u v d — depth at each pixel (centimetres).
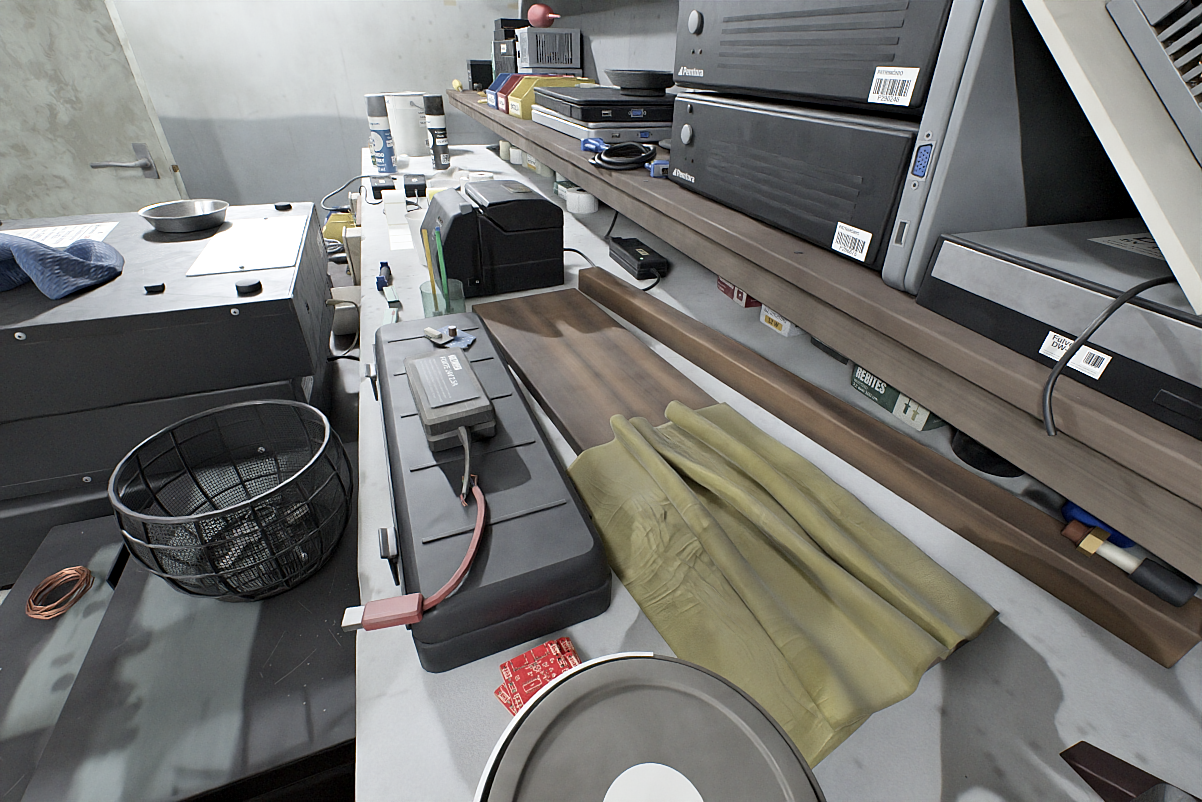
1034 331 24.9
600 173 66.8
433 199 80.9
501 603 30.3
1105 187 33.0
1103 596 34.4
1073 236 28.9
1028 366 24.8
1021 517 38.7
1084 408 21.9
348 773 35.8
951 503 41.3
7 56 139.5
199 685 36.8
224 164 183.9
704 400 53.8
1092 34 22.9
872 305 31.0
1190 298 20.0
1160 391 20.8
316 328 62.6
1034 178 30.3
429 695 30.3
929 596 34.4
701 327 64.7
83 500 54.5
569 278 87.2
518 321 68.6
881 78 30.8
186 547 35.8
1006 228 31.3
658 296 81.6
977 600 34.3
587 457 45.6
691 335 62.8
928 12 27.7
